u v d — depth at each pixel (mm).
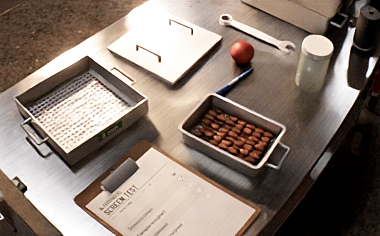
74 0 2889
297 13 1244
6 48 2527
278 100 1043
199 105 989
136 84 1131
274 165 850
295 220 1497
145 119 1033
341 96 1026
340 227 1401
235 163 874
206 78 1129
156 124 1018
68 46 2503
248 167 851
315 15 1194
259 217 786
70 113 1063
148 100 1082
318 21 1196
